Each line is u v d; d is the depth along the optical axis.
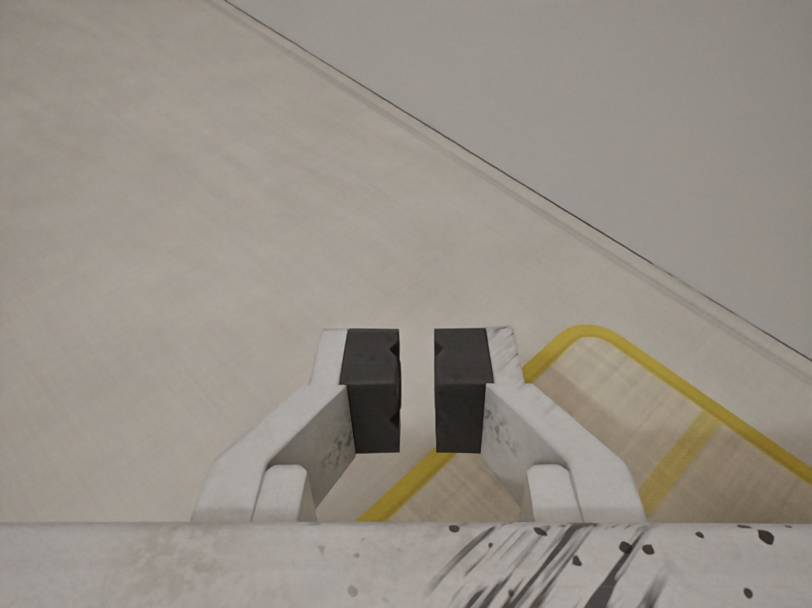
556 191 0.281
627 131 0.233
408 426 0.211
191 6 0.416
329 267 0.259
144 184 0.294
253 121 0.329
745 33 0.183
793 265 0.213
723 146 0.208
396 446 0.101
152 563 0.058
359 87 0.352
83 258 0.262
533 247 0.268
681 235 0.242
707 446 0.203
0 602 0.055
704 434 0.206
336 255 0.264
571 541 0.059
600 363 0.224
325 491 0.095
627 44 0.213
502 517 0.187
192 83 0.353
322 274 0.257
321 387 0.091
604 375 0.221
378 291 0.251
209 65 0.366
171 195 0.289
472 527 0.061
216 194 0.290
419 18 0.285
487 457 0.099
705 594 0.053
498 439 0.092
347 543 0.060
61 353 0.230
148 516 0.190
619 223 0.263
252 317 0.242
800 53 0.175
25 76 0.356
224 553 0.059
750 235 0.219
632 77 0.219
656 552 0.057
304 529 0.062
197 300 0.247
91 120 0.328
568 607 0.053
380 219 0.279
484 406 0.093
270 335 0.236
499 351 0.097
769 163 0.199
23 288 0.251
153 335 0.236
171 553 0.059
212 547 0.060
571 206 0.279
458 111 0.301
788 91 0.183
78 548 0.060
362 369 0.094
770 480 0.195
